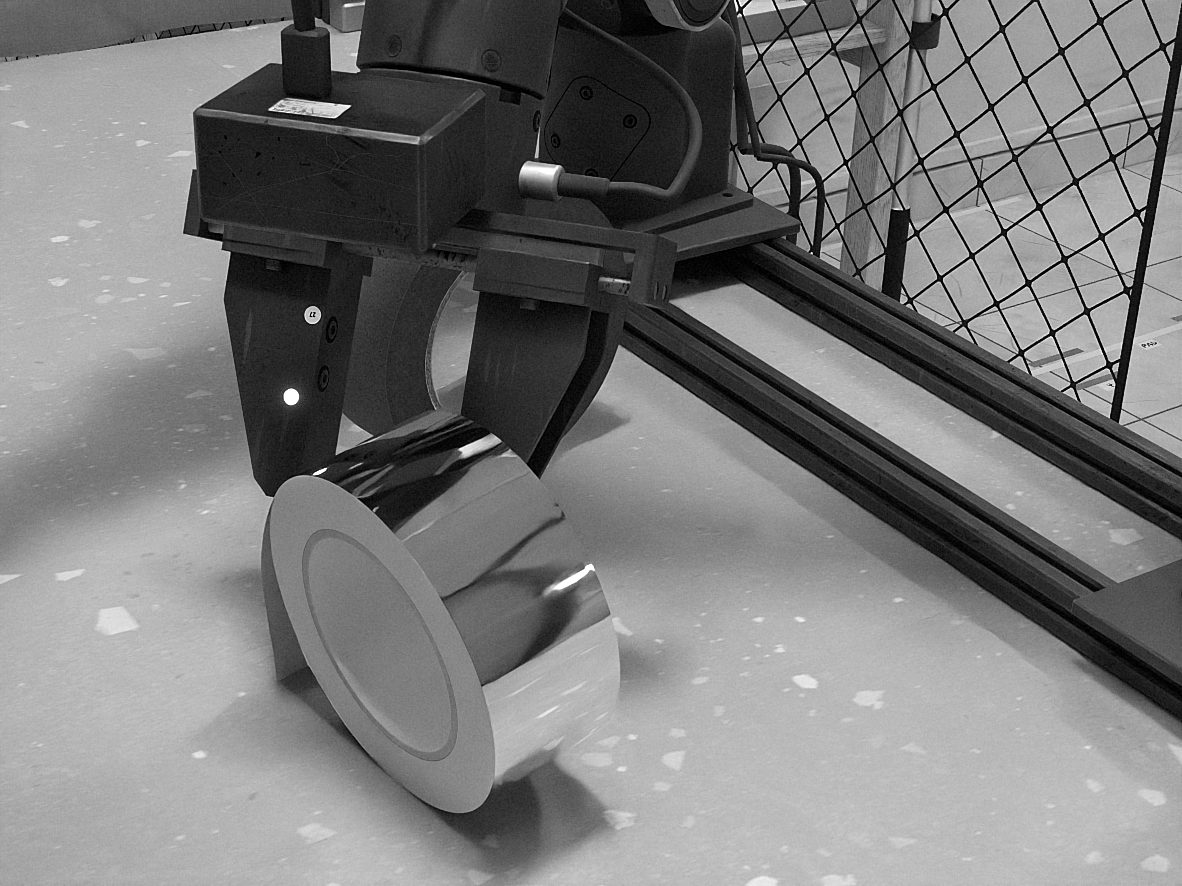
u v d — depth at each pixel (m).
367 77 0.581
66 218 1.023
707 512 0.796
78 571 0.742
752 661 0.709
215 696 0.680
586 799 0.640
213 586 0.737
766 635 0.724
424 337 0.758
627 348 0.920
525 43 0.619
